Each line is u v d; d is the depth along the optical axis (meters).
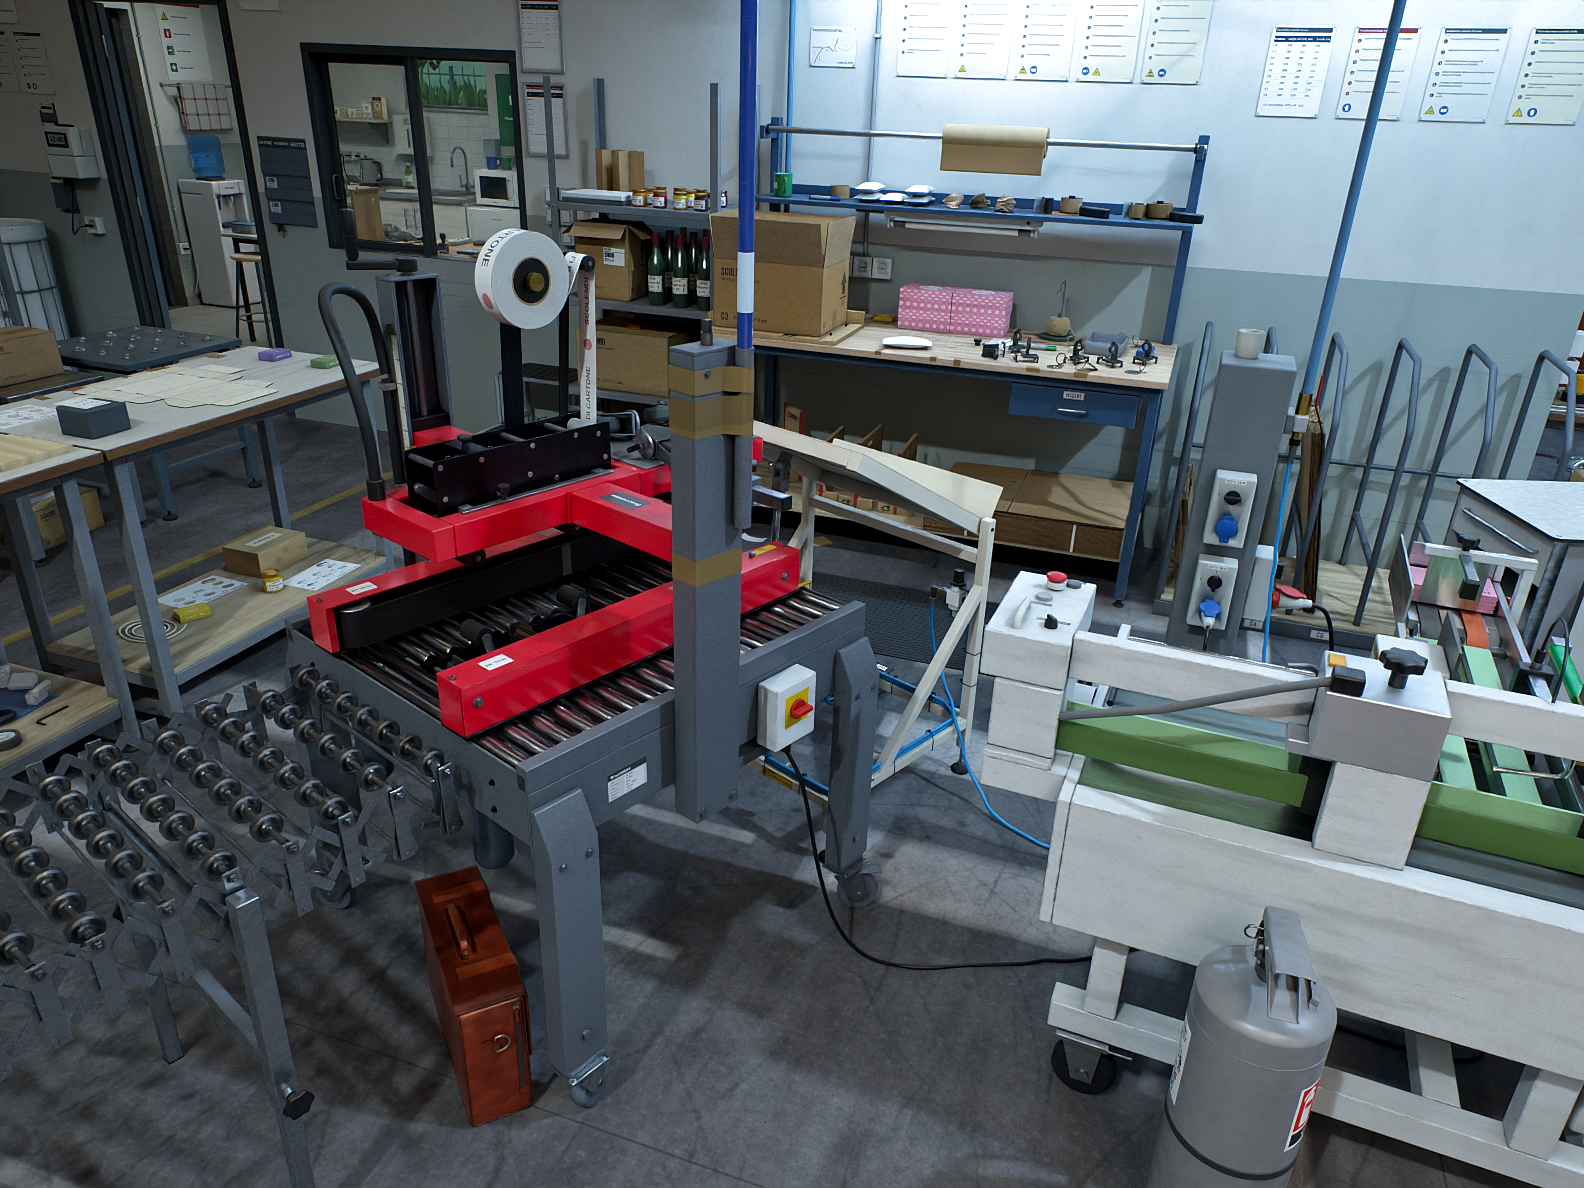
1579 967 1.655
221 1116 2.105
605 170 4.884
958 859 2.870
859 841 2.607
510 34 5.009
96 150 6.052
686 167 4.966
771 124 4.697
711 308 4.681
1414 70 3.939
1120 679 1.910
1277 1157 1.669
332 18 5.277
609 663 2.068
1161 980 2.504
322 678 2.073
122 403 3.027
